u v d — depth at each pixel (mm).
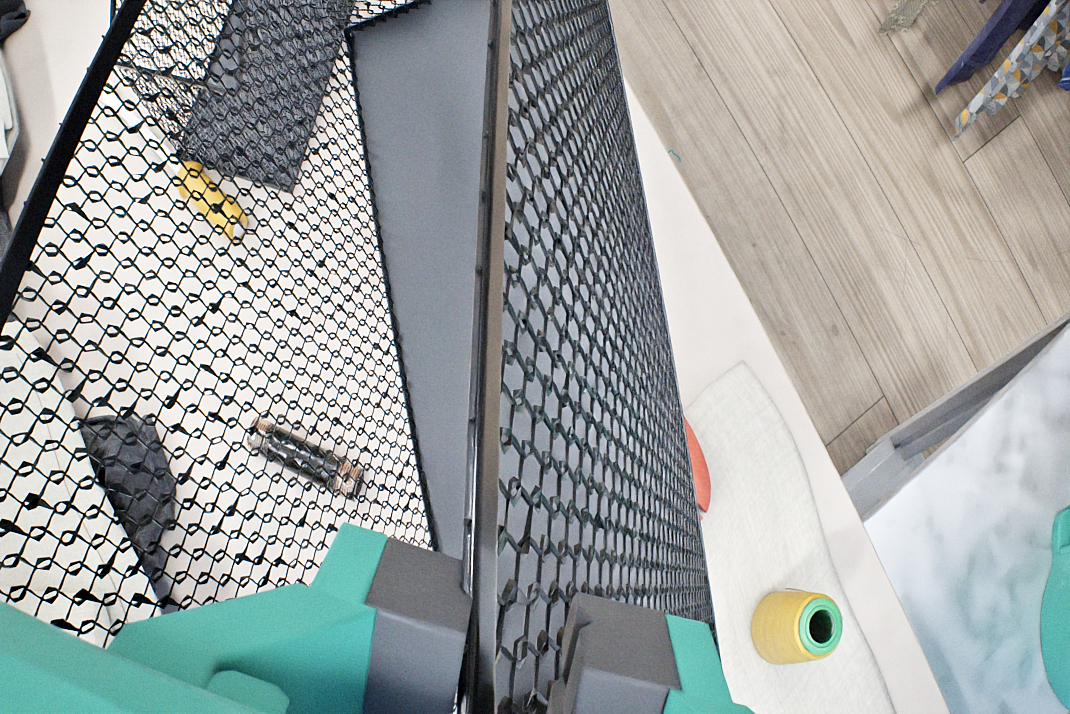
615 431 361
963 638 680
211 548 643
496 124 127
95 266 684
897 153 1586
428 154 369
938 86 1373
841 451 1489
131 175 209
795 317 1531
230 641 64
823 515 645
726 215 1564
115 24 207
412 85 369
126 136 704
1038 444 708
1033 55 1253
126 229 689
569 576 369
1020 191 1575
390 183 373
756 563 638
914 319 1529
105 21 726
